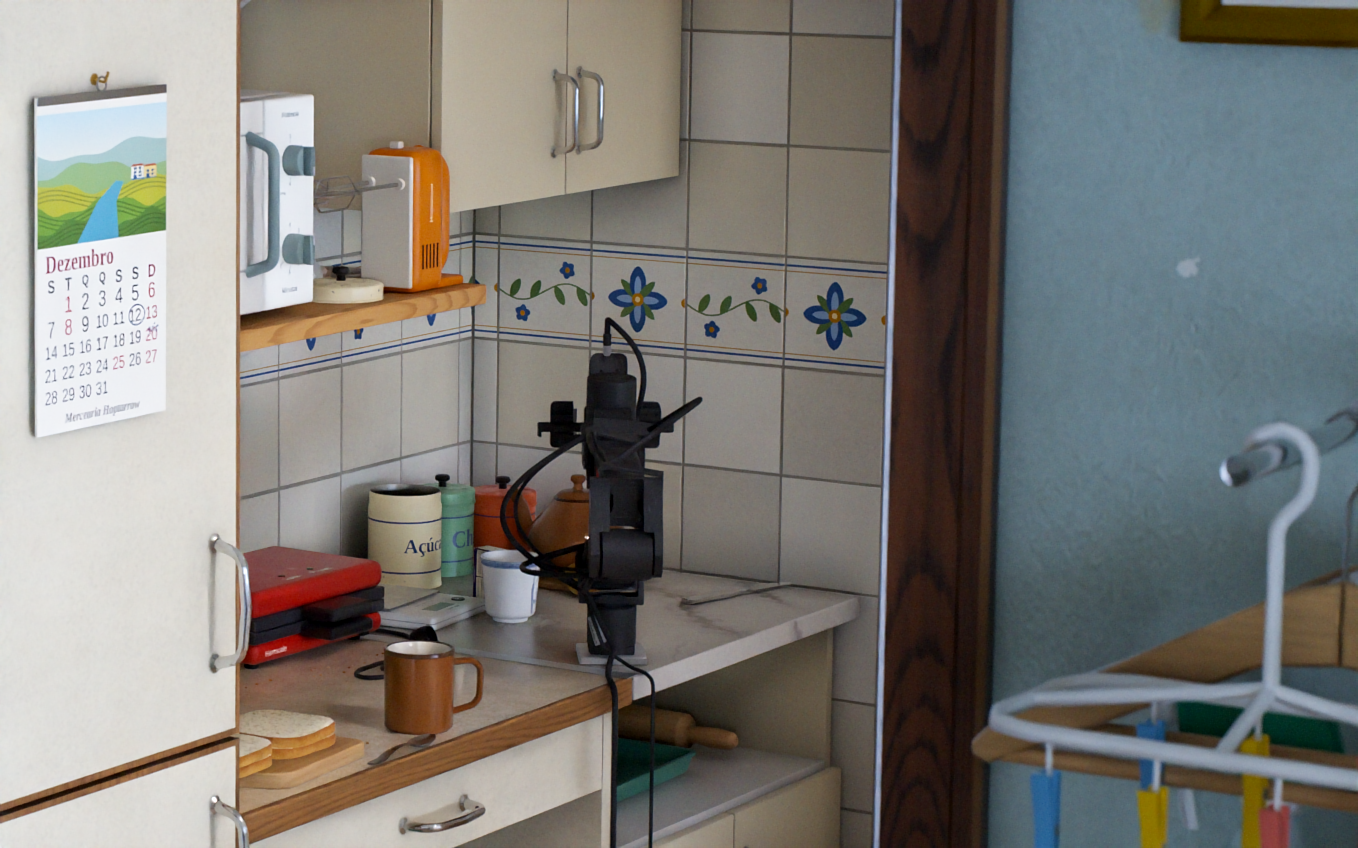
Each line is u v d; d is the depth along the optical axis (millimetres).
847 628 5358
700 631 5114
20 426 3850
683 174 5426
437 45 4920
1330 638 2018
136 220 3950
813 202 5310
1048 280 2322
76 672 3957
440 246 4850
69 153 3854
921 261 2356
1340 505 2231
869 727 5356
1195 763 1902
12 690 3878
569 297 5562
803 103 5301
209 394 4095
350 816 4421
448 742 4532
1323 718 1996
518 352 5624
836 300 5307
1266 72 2226
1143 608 2311
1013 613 2362
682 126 5417
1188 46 2252
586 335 5553
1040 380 2333
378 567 5066
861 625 5345
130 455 3996
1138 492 2304
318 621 4956
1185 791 2206
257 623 4875
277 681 4846
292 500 5342
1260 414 2253
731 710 5453
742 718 5444
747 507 5429
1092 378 2313
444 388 5622
